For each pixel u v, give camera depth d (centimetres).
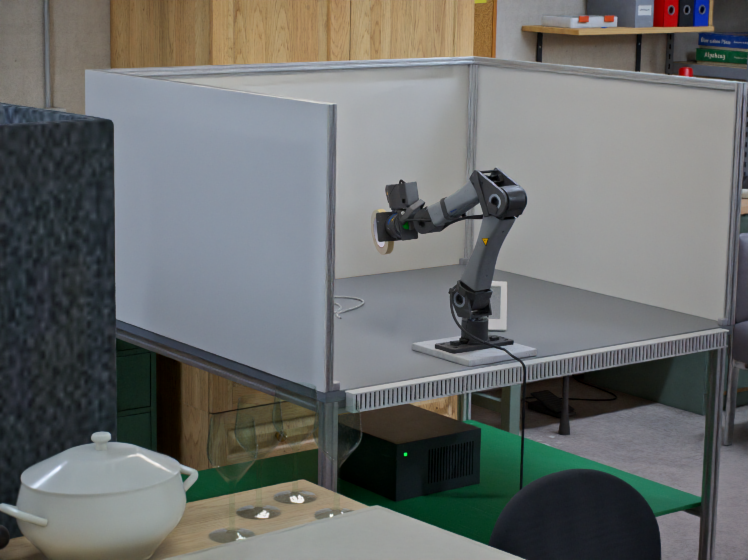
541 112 520.1
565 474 293.4
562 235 518.2
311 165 388.3
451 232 546.6
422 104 532.1
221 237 419.8
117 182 456.3
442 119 537.5
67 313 319.3
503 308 458.4
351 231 523.8
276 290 403.8
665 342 451.6
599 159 503.2
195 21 523.9
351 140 518.6
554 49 678.4
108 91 455.4
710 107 468.9
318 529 265.4
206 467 543.8
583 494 293.5
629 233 496.8
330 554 255.1
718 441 475.4
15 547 263.4
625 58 701.8
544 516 287.5
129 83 446.6
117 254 460.0
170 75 479.5
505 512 285.6
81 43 558.2
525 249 531.4
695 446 615.5
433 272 535.7
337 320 466.9
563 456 519.4
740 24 738.6
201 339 431.4
